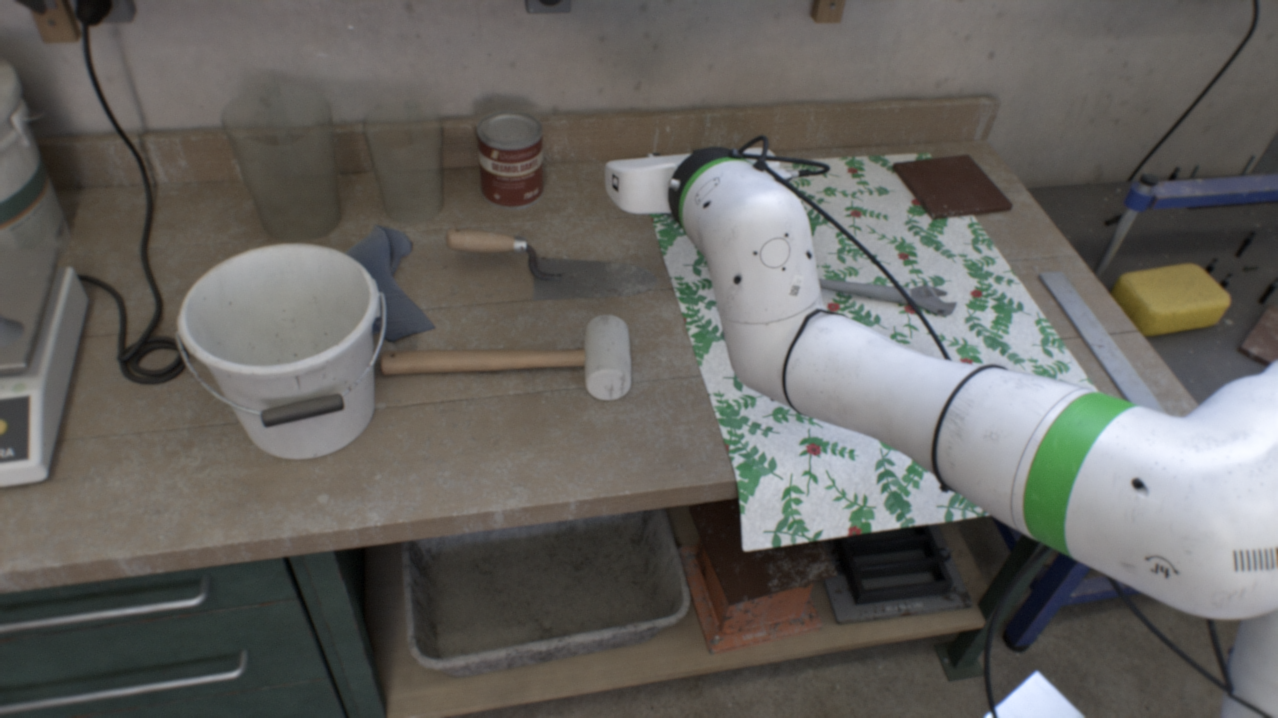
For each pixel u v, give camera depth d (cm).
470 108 150.0
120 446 109.3
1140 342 135.7
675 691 181.4
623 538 180.9
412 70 143.4
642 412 119.1
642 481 111.5
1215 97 180.9
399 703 155.6
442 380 120.3
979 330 134.5
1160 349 149.9
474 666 153.7
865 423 82.8
